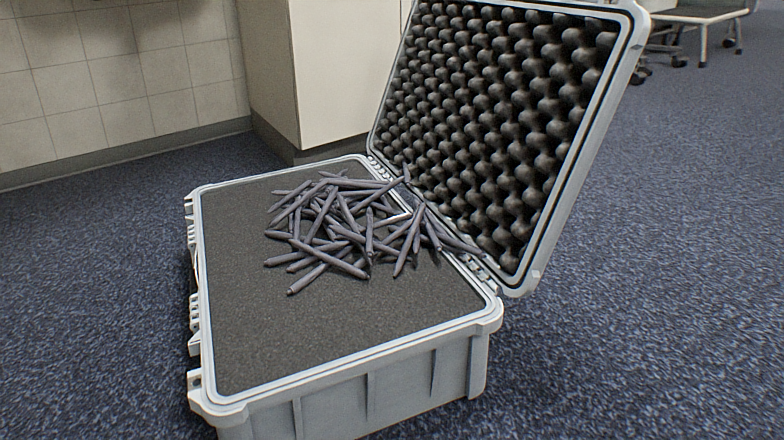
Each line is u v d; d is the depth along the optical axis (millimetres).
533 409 600
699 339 683
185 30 1435
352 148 1370
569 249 899
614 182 1124
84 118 1363
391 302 604
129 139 1444
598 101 517
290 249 728
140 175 1352
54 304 854
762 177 1098
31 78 1269
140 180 1320
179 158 1449
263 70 1361
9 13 1205
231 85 1559
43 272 948
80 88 1336
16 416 643
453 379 597
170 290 868
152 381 682
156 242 1021
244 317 597
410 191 836
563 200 536
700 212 983
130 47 1371
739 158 1193
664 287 787
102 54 1339
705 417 575
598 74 523
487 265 628
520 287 567
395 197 843
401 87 959
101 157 1416
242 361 532
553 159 565
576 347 685
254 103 1536
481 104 699
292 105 1191
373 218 794
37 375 706
